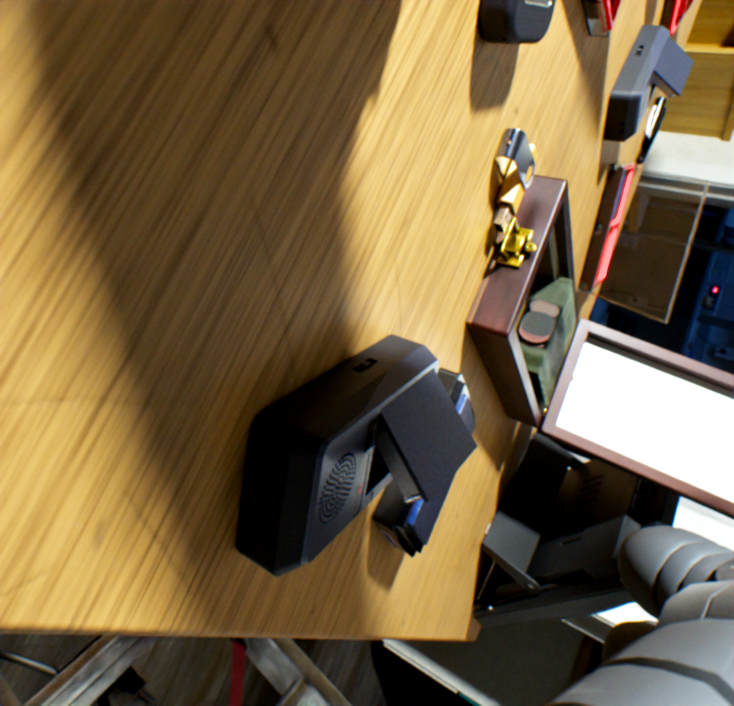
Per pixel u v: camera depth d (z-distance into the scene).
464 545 0.551
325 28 0.192
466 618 0.648
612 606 0.548
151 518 0.182
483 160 0.341
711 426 0.538
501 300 0.382
